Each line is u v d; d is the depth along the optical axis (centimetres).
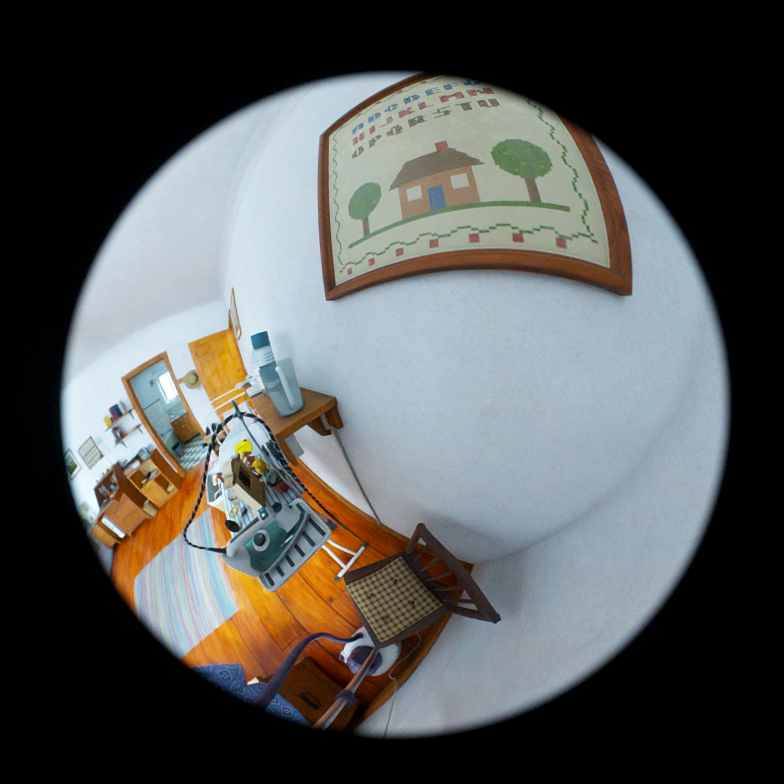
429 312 16.2
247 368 134.8
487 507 26.4
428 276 13.8
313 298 24.6
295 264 22.3
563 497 14.8
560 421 12.5
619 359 5.3
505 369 14.5
